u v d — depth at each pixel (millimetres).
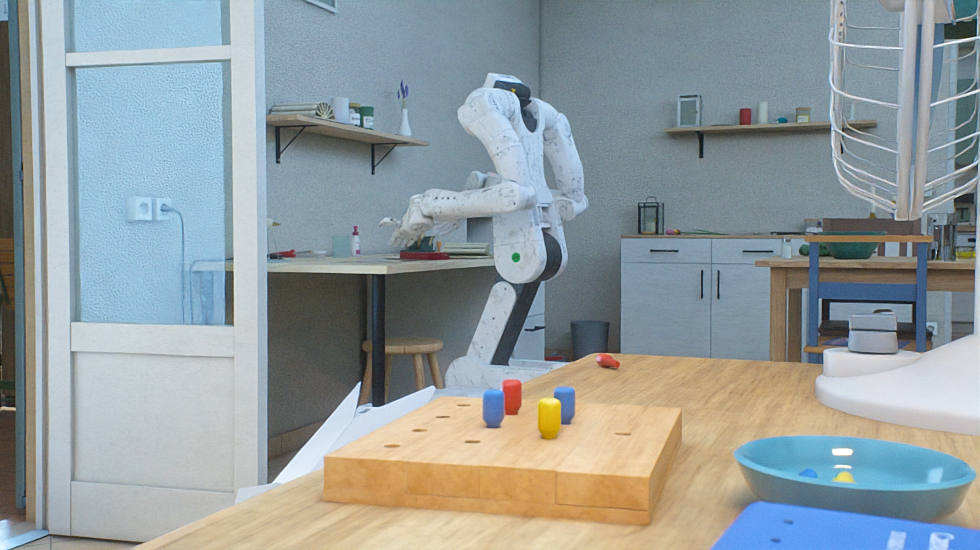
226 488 2645
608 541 349
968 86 8649
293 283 3880
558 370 779
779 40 6075
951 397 564
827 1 5974
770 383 718
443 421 473
